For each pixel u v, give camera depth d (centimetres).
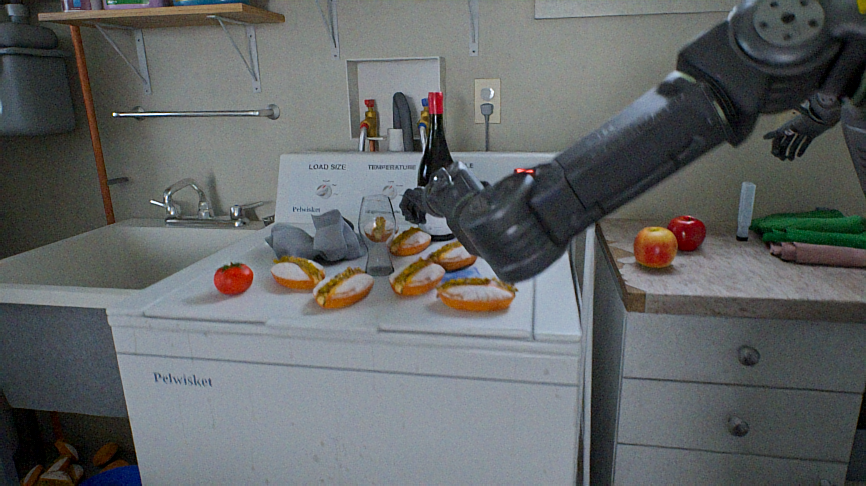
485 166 125.2
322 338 75.7
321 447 81.1
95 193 169.4
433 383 75.0
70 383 116.1
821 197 134.2
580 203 54.1
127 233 156.2
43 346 113.9
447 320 73.8
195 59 152.3
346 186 130.2
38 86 146.0
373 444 79.4
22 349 115.2
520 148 143.5
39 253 133.2
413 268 83.9
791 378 94.6
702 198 139.1
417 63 141.8
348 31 143.0
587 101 137.6
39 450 186.2
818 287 93.1
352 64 141.0
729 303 90.3
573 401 72.1
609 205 53.4
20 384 118.7
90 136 164.4
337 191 130.4
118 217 170.3
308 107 150.4
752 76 49.8
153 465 87.8
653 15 129.9
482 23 136.9
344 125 150.0
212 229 151.4
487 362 72.7
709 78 50.8
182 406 83.6
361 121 148.5
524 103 140.3
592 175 53.1
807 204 135.2
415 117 145.7
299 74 148.3
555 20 133.8
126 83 157.8
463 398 74.8
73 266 142.7
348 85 138.5
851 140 55.2
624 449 103.8
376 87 145.3
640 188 52.9
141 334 81.2
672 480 103.8
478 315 75.2
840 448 96.5
